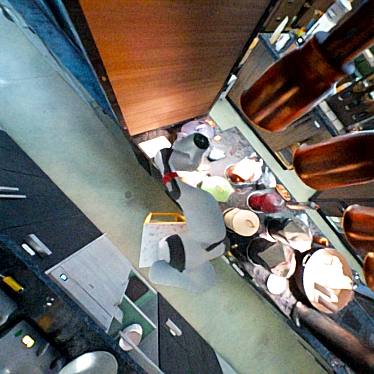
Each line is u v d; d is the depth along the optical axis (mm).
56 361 510
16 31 1516
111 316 731
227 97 2307
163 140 850
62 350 550
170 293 1494
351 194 2002
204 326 1539
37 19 758
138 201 1573
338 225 2392
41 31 752
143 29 331
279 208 845
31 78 1473
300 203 980
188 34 392
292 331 1444
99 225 1409
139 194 1592
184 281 298
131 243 1469
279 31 1371
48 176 1267
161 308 1182
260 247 798
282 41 1398
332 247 1154
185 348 1044
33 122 1402
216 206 281
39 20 760
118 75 407
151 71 447
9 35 1486
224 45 488
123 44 340
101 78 389
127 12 290
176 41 395
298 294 952
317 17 1388
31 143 1363
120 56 362
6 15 1487
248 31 481
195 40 419
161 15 322
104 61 355
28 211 790
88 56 327
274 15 2713
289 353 1798
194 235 259
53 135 1435
